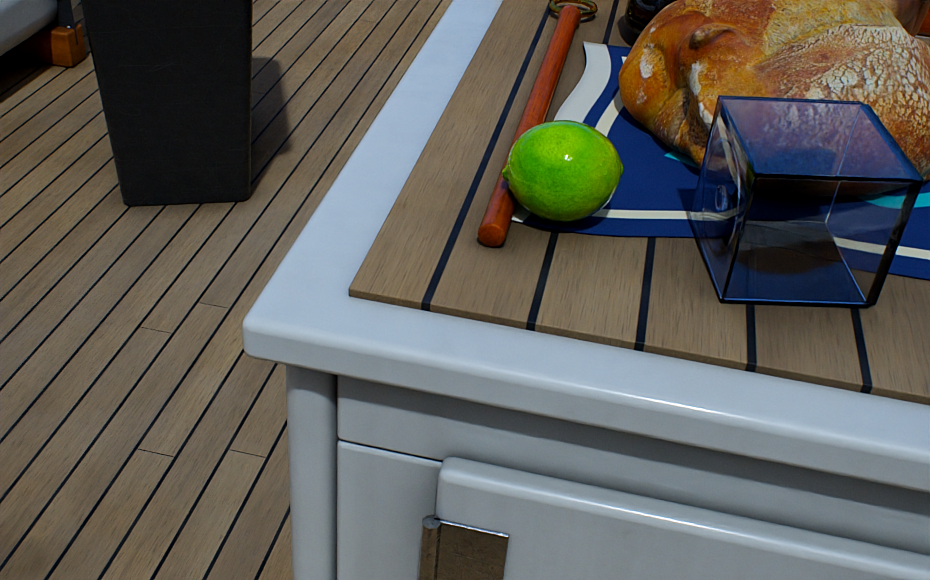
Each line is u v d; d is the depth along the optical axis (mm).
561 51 736
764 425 454
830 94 569
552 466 513
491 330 493
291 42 2272
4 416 1261
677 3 655
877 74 578
